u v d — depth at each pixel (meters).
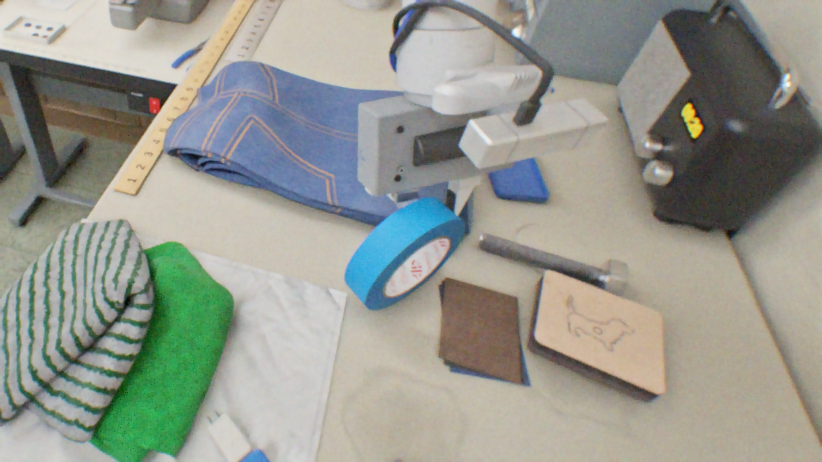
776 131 0.498
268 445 0.438
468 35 0.400
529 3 0.853
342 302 0.535
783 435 0.443
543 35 0.792
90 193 1.880
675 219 0.593
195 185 0.657
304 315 0.524
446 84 0.382
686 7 0.708
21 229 1.762
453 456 0.432
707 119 0.541
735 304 0.533
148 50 1.148
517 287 0.548
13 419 0.453
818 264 0.503
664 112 0.620
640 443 0.439
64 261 0.527
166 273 0.479
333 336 0.508
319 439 0.441
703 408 0.459
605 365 0.461
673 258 0.574
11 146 1.935
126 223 0.586
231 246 0.588
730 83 0.546
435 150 0.443
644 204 0.631
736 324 0.517
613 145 0.707
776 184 0.526
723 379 0.478
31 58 1.148
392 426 0.449
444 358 0.489
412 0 0.411
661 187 0.592
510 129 0.348
